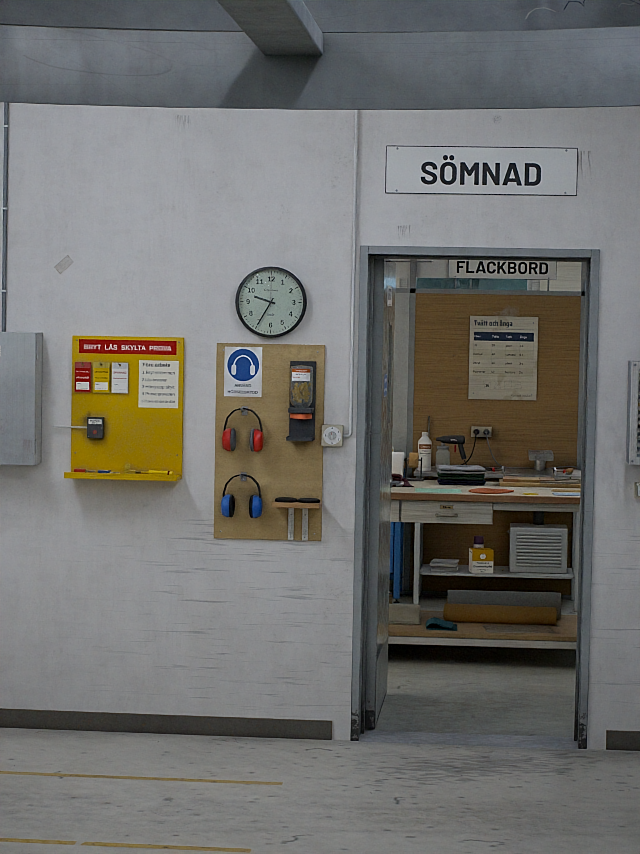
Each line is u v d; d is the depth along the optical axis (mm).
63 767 8020
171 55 1341
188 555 8669
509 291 13129
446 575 12730
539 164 8446
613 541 8505
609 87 1285
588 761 8308
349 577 8612
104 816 7245
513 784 7870
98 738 8585
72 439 8670
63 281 8656
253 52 1340
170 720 8701
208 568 8664
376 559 8810
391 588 13299
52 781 7774
